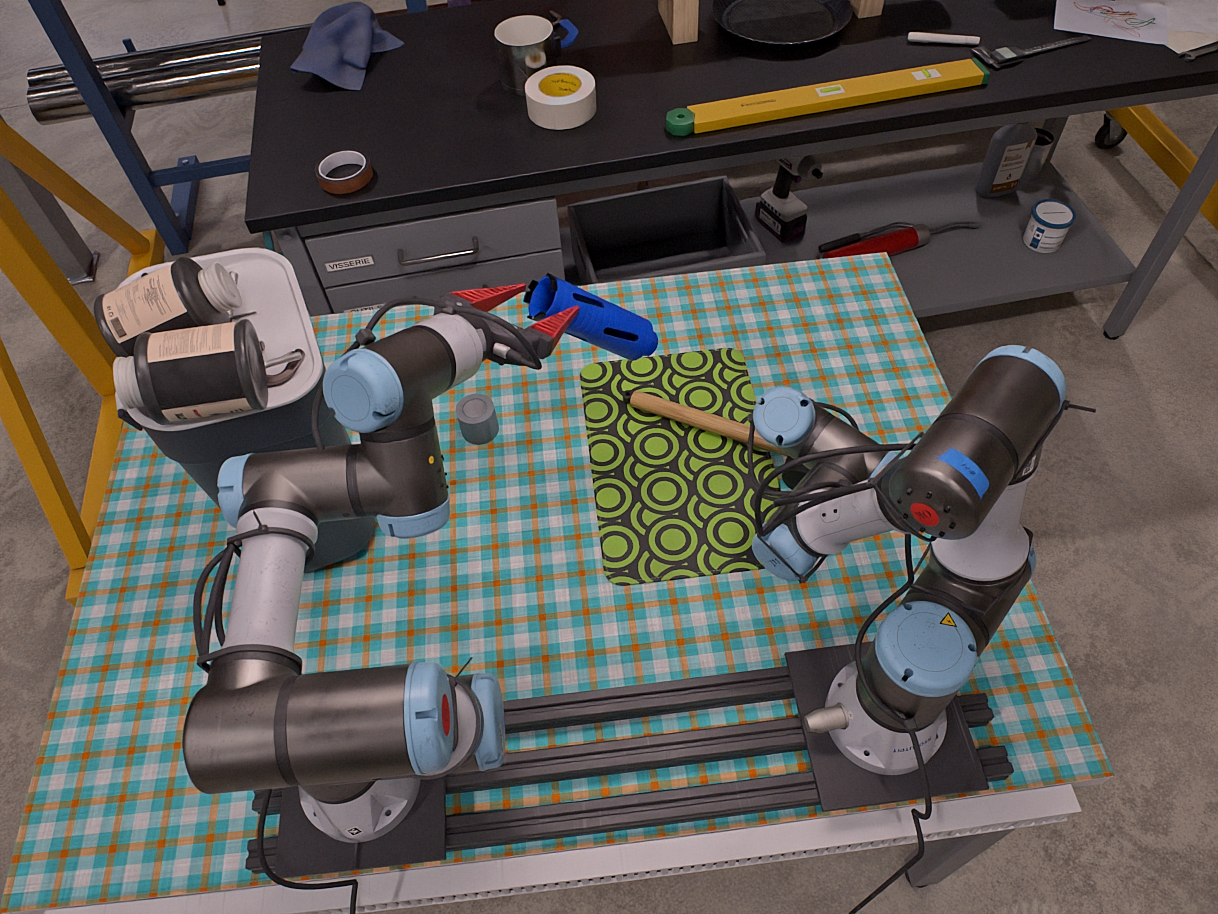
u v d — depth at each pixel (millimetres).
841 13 1748
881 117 1550
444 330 736
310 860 917
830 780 939
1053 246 2166
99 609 1146
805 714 983
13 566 2034
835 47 1691
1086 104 1646
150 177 2454
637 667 1063
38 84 2343
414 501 716
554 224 1641
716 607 1104
